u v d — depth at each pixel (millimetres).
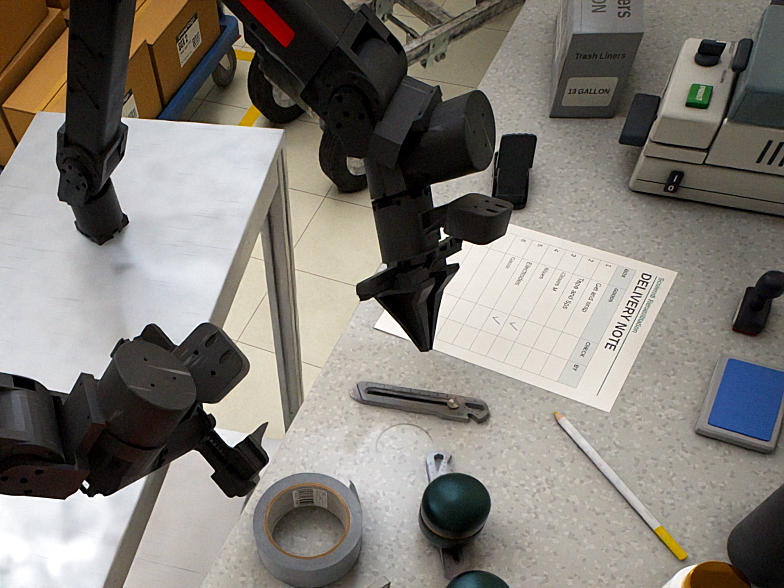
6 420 461
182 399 474
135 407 459
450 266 705
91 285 891
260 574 725
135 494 757
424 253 668
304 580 693
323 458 769
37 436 463
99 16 639
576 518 701
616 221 844
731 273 792
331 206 2163
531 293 819
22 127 1963
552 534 698
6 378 474
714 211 830
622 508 699
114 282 887
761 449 696
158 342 598
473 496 648
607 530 692
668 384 747
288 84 2012
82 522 753
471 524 643
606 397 750
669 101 774
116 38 661
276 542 737
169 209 927
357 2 2106
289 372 1378
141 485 761
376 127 603
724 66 783
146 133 995
